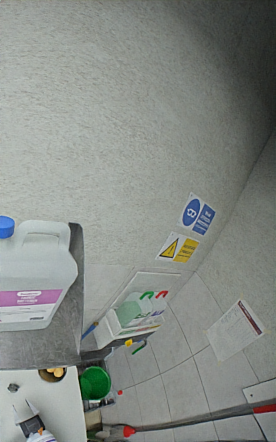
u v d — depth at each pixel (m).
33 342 0.404
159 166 0.282
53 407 0.646
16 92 0.220
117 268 0.549
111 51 0.108
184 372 0.501
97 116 0.236
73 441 0.502
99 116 0.235
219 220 0.335
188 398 0.390
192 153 0.216
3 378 0.759
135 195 0.355
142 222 0.410
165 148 0.242
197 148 0.198
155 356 0.784
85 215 0.411
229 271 0.328
